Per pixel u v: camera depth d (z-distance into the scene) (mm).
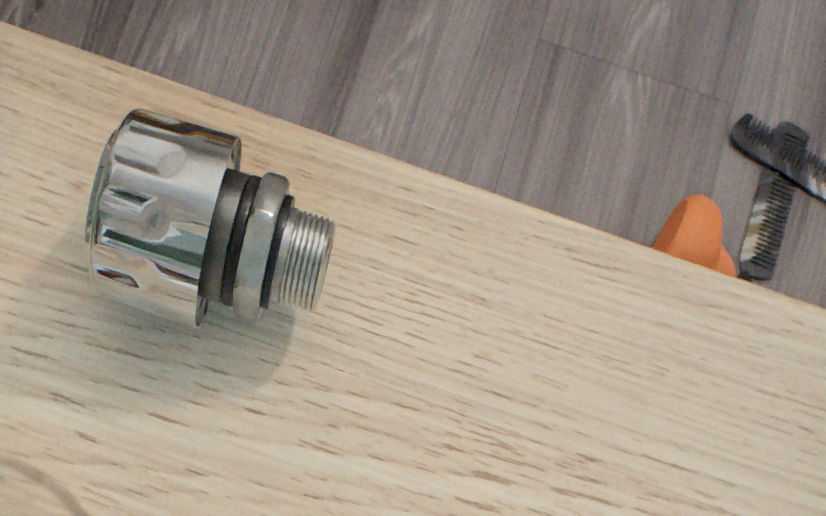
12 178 483
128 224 424
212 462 455
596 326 468
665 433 458
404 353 466
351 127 1342
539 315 469
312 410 460
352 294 471
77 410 460
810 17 1375
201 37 1369
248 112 490
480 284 472
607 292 472
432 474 454
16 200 481
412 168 484
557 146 1337
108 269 433
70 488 453
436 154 1335
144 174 422
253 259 429
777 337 467
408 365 464
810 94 1352
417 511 451
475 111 1347
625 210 1319
